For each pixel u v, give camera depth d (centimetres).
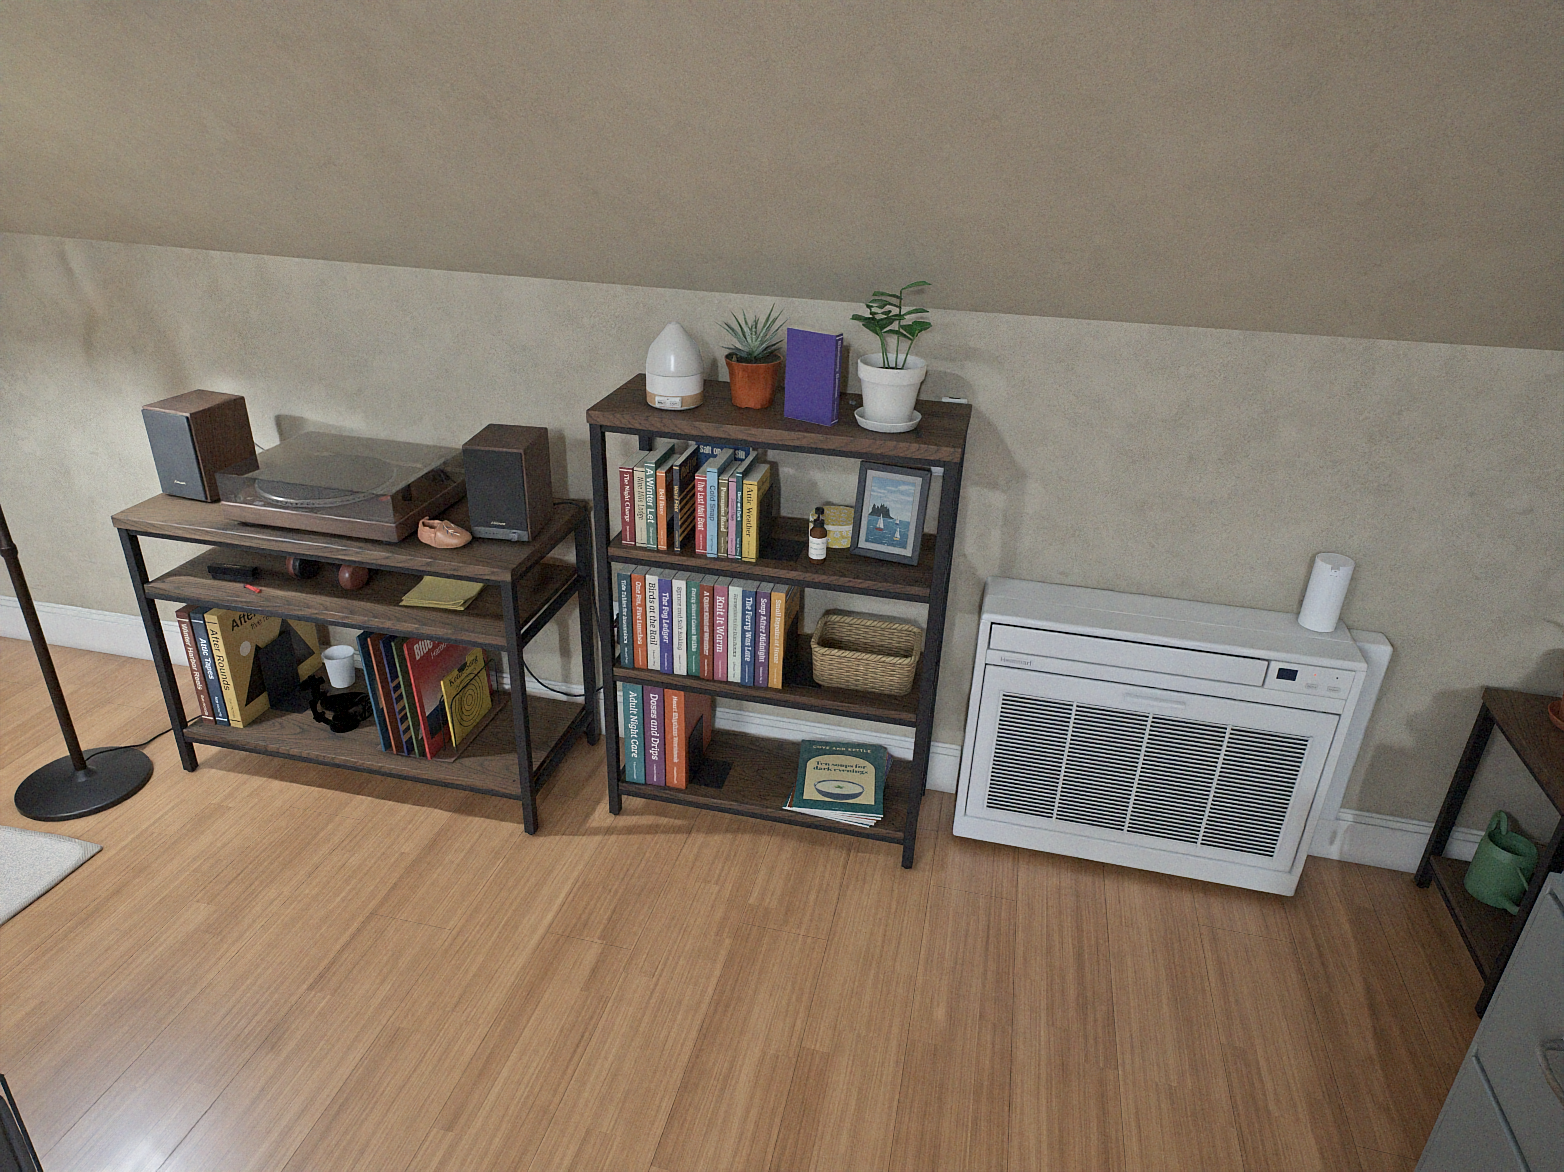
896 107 158.3
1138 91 147.0
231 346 258.8
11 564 229.8
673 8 146.9
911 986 207.4
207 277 252.1
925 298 211.2
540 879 231.5
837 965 211.6
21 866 230.6
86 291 261.9
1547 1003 139.5
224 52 175.1
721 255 208.8
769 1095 184.6
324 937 214.9
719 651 226.3
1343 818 241.2
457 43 162.1
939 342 217.3
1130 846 235.1
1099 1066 192.3
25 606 234.4
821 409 201.0
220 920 218.5
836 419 202.5
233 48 173.6
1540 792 228.7
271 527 228.7
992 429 222.5
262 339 255.9
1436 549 211.9
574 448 248.4
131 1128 176.8
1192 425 212.5
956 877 235.9
